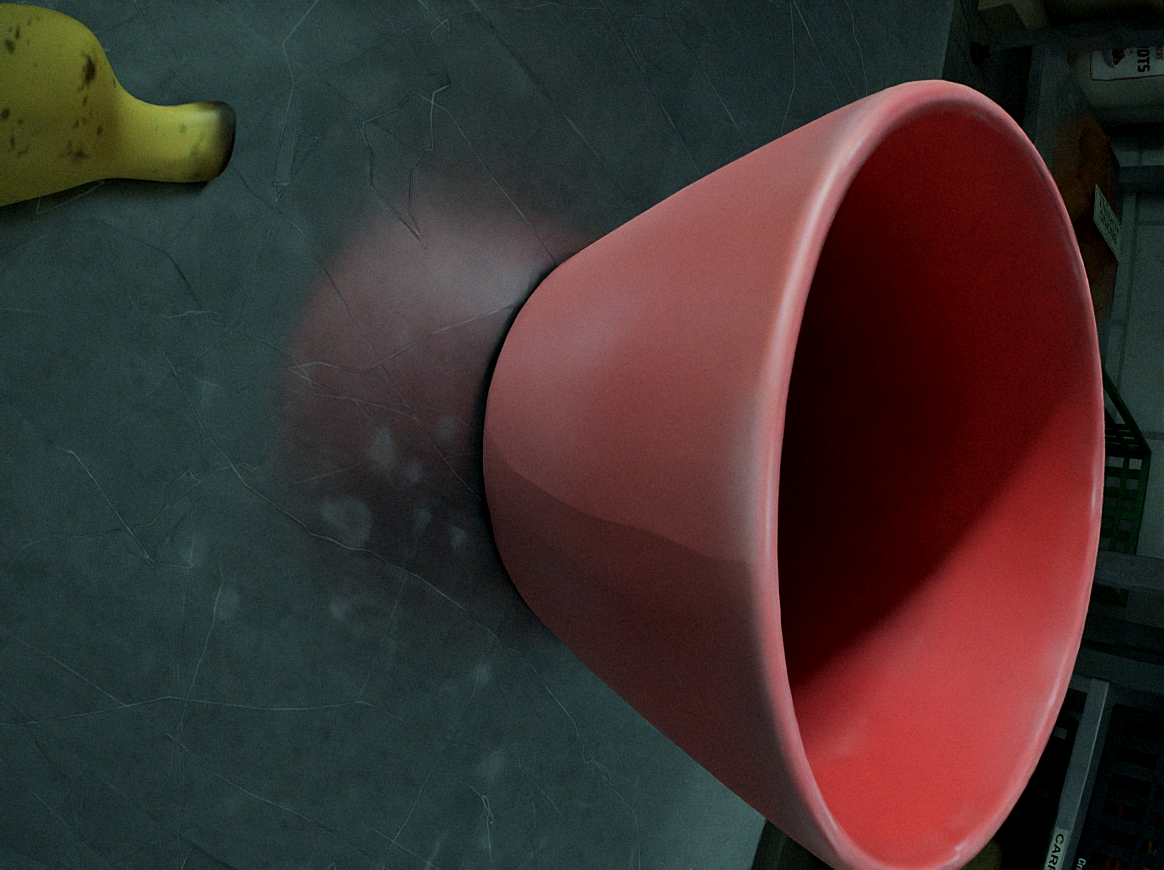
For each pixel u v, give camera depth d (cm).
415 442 18.3
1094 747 123.0
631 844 22.4
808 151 11.8
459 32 18.2
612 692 21.7
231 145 14.5
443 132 18.2
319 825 17.5
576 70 20.0
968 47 180.4
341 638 17.6
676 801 23.3
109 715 14.8
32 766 13.9
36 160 11.5
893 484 20.1
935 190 15.8
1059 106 168.4
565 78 19.9
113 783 14.9
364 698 18.0
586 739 21.4
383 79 17.3
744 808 24.9
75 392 14.2
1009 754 15.9
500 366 18.7
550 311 17.2
